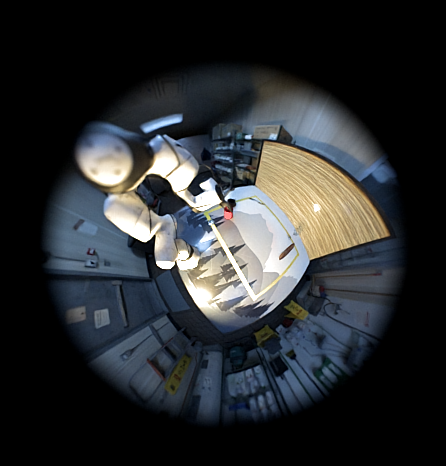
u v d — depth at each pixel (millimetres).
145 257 1199
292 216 641
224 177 1789
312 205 293
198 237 652
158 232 235
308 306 546
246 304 463
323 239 279
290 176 329
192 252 490
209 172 2752
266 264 566
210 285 527
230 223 689
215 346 516
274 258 578
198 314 974
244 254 599
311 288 760
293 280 487
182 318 883
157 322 419
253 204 773
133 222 84
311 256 491
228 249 614
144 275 906
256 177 765
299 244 609
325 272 453
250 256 593
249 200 796
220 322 398
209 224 684
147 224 137
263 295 479
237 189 877
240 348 432
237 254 601
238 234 653
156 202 1651
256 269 558
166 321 613
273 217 718
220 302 478
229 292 507
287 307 815
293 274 509
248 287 514
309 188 227
